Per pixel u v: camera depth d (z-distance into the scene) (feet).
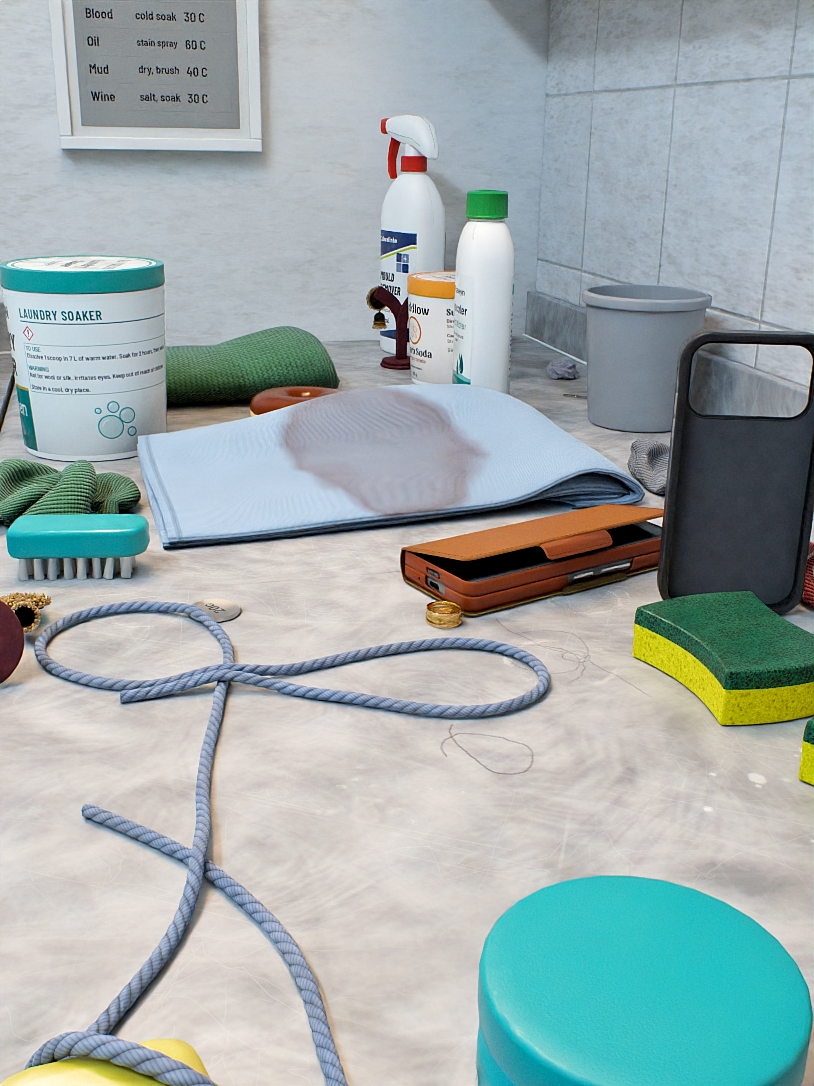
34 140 4.280
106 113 4.262
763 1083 0.859
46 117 4.265
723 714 1.684
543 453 2.725
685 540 2.084
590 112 4.304
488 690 1.791
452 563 2.134
